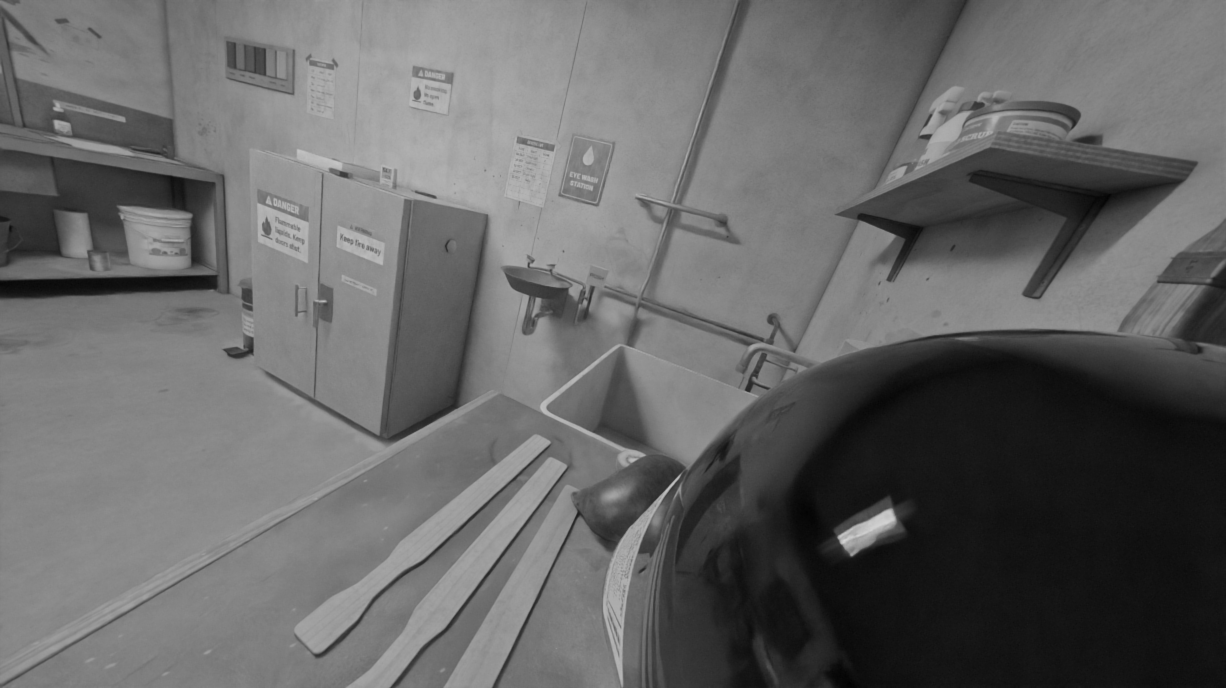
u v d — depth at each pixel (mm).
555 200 1551
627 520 338
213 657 208
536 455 454
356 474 356
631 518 338
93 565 918
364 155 1878
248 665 209
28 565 884
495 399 559
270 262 1574
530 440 480
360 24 1727
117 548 966
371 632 240
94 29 2016
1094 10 522
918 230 775
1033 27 651
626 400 1179
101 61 2072
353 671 219
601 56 1370
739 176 1285
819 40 1132
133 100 2222
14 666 185
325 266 1453
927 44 1047
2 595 822
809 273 1267
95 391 1433
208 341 1955
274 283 1593
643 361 1141
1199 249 291
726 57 1228
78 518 1006
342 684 212
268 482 1269
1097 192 399
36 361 1494
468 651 242
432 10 1579
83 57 2015
